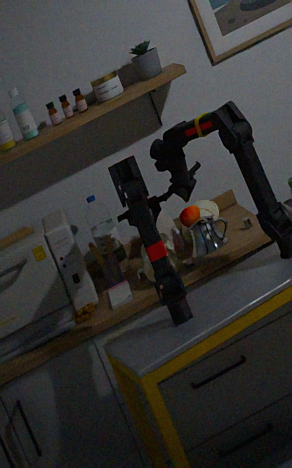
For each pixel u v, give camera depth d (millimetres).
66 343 3394
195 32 3936
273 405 3548
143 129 3926
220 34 3943
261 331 3523
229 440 3528
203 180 3979
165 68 3863
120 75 3897
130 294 3472
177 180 3519
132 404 3311
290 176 4038
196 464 3514
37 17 3830
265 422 3547
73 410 3428
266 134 4011
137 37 3899
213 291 3319
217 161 3984
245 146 3261
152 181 3945
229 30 3948
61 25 3847
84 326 3434
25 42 3828
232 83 3974
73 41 3858
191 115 3954
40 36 3836
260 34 3964
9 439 3397
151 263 3191
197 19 3919
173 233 3734
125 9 3884
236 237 3590
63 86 3863
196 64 3945
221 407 3516
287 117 4021
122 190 3192
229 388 3517
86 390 3431
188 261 3491
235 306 3110
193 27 3934
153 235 3190
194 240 3585
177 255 3706
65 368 3414
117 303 3458
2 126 3702
